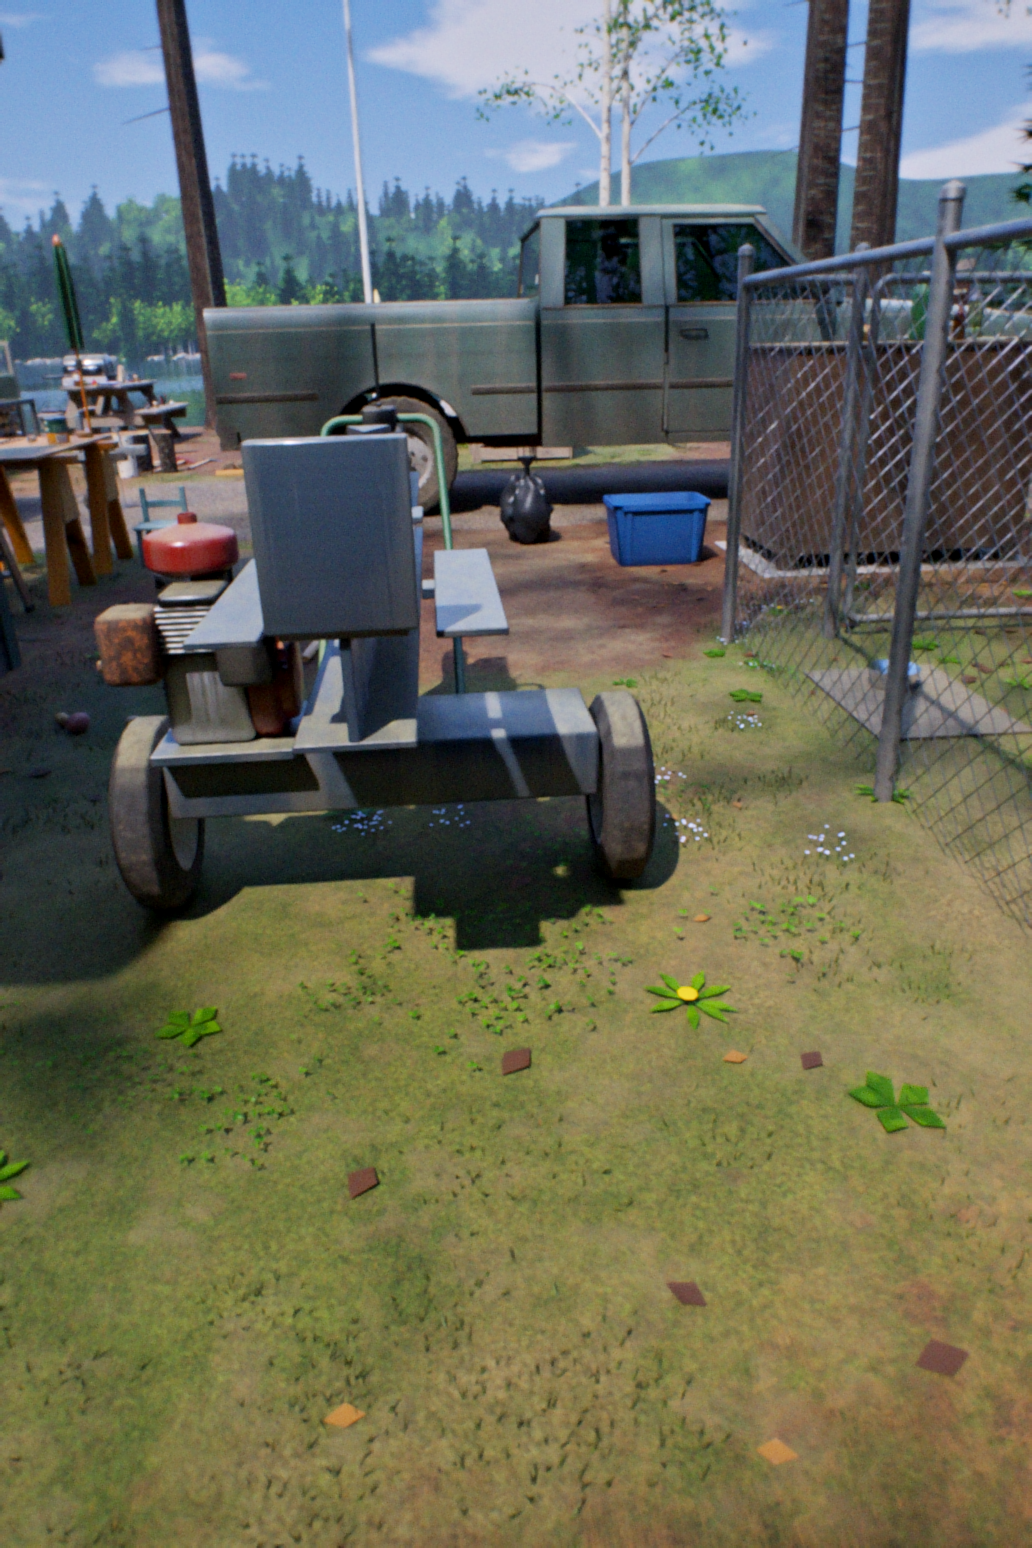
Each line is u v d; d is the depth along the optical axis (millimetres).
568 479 8535
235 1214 1381
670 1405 1115
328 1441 1087
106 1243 1339
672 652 3785
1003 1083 1579
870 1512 1004
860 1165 1432
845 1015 1750
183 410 13975
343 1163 1463
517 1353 1179
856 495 3697
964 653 3682
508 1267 1290
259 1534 1000
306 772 1965
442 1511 1017
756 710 3180
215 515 7235
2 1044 1723
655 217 6429
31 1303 1255
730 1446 1070
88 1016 1803
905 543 2295
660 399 6674
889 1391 1121
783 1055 1657
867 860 2260
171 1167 1463
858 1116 1523
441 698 2189
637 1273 1277
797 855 2291
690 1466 1052
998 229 1847
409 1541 991
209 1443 1087
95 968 1944
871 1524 993
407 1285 1269
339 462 1236
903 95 9267
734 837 2382
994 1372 1137
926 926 2003
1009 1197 1370
